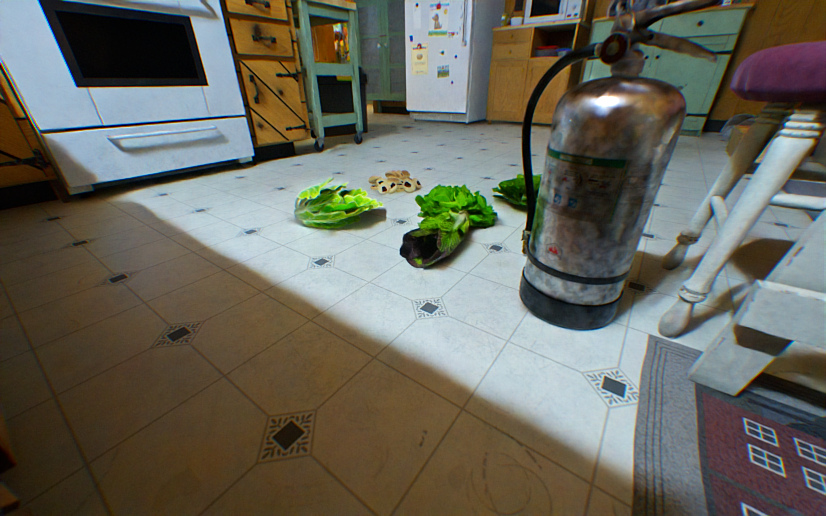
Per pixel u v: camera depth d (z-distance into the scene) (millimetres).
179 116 1442
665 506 346
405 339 584
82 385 500
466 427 435
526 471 385
